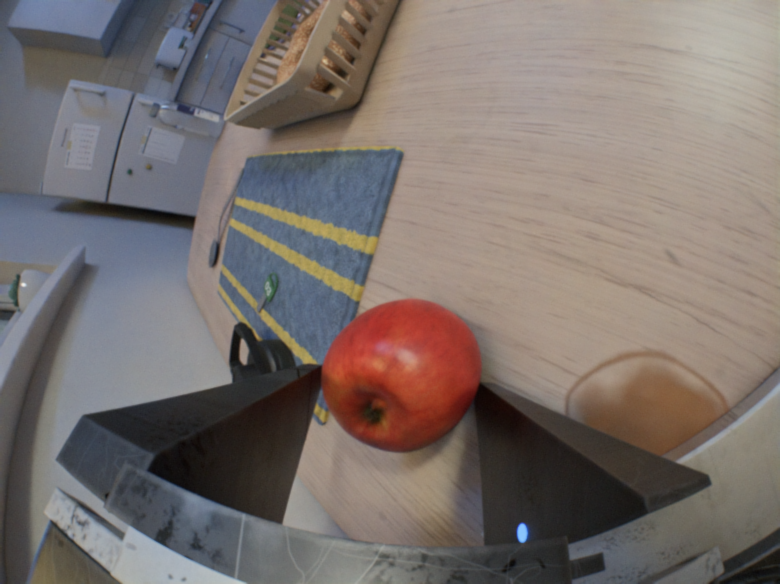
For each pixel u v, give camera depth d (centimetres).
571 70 10.2
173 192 118.1
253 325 30.0
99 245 63.1
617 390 9.1
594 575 6.7
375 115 19.4
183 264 75.5
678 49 6.1
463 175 14.5
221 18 97.5
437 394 9.1
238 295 33.7
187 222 151.3
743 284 5.6
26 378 15.1
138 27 94.8
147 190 108.0
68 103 62.0
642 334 8.6
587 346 10.1
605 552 6.8
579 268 10.5
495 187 13.3
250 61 26.8
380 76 19.4
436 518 14.0
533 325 11.8
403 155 17.4
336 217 20.8
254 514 5.6
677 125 7.1
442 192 15.3
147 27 99.1
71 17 48.2
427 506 14.5
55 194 73.2
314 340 21.8
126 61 101.9
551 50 10.7
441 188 15.4
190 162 118.7
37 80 61.3
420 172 16.4
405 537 15.3
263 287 27.8
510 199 12.7
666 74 7.0
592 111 9.8
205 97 114.4
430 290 15.6
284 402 7.9
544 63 11.1
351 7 15.2
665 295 8.0
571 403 10.3
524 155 12.2
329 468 20.8
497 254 13.1
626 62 8.2
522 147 12.3
